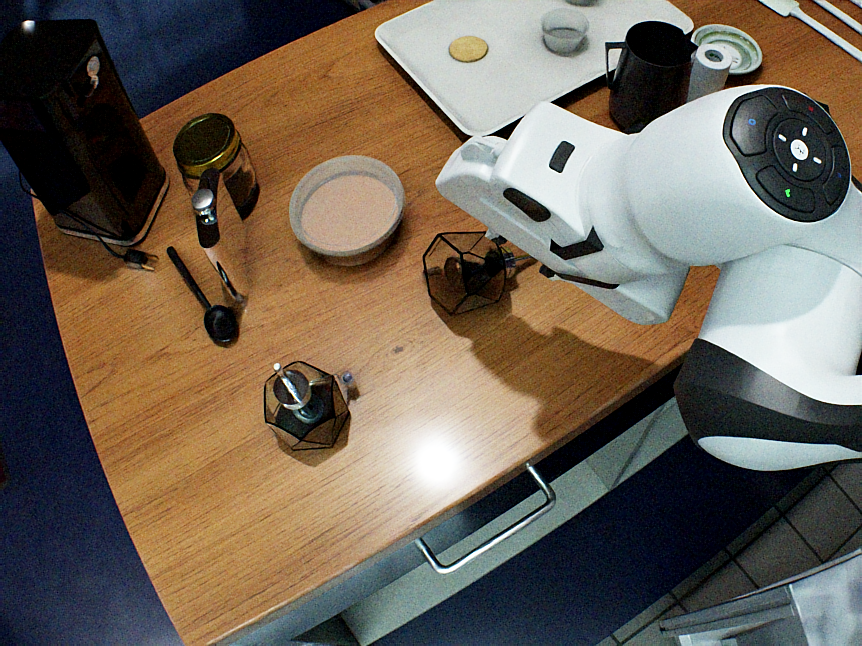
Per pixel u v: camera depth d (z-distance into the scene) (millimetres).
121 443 564
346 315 669
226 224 633
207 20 2175
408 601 1205
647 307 517
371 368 643
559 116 445
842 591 702
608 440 802
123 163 620
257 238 704
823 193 325
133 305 644
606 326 691
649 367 671
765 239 337
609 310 700
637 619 1332
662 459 1533
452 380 645
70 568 1193
